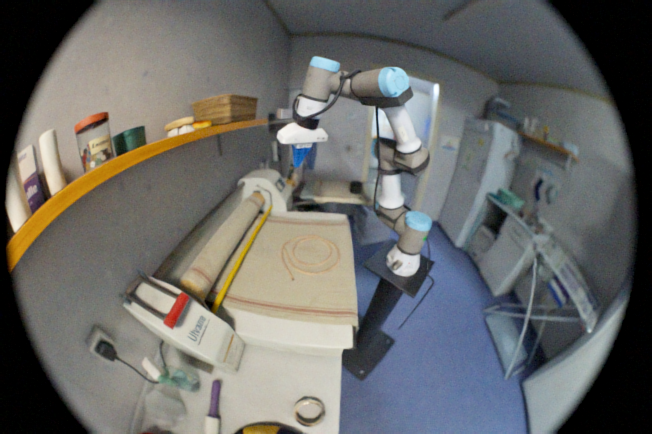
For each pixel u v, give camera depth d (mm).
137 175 326
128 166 172
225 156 807
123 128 235
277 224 872
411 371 900
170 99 371
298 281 590
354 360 1019
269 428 225
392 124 330
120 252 276
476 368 758
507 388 458
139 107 264
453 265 1789
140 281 297
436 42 1017
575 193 471
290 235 804
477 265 1687
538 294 857
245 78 809
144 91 256
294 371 409
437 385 753
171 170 467
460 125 1708
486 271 1466
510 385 464
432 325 1203
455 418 471
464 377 734
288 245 746
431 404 638
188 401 247
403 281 554
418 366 923
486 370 703
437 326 1186
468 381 692
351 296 536
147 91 267
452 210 2125
